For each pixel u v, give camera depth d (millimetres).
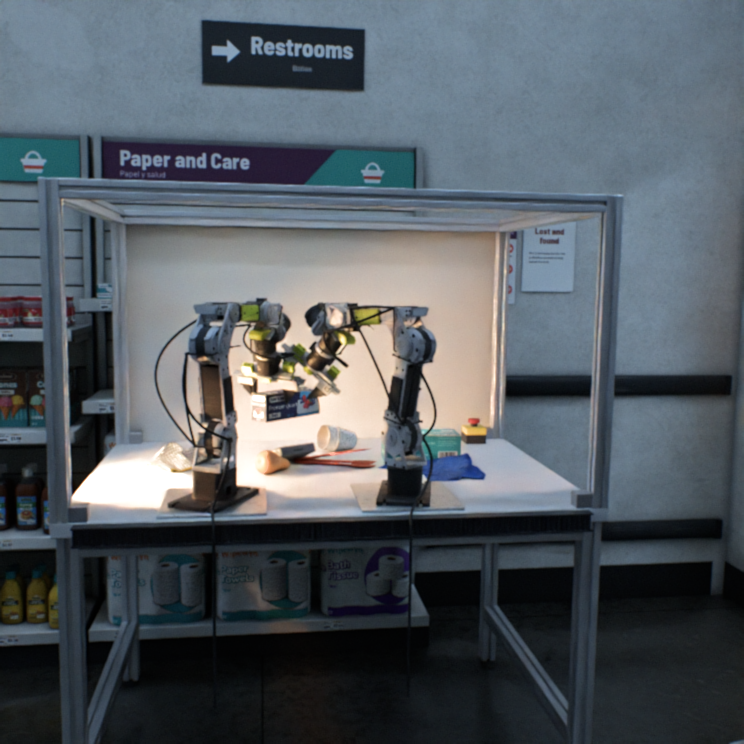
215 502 1813
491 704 2598
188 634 2844
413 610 3014
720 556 3521
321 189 1767
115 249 2526
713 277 3367
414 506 1875
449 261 2723
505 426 3317
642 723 2499
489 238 2733
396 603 2971
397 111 3109
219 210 3022
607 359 1918
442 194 1807
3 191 2910
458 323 2752
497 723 2487
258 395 2200
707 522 3468
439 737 2407
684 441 3434
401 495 1970
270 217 2582
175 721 2472
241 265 2626
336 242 2661
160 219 2535
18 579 2885
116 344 2559
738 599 3426
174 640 2857
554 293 3280
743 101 3296
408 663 1857
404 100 3108
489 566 2809
